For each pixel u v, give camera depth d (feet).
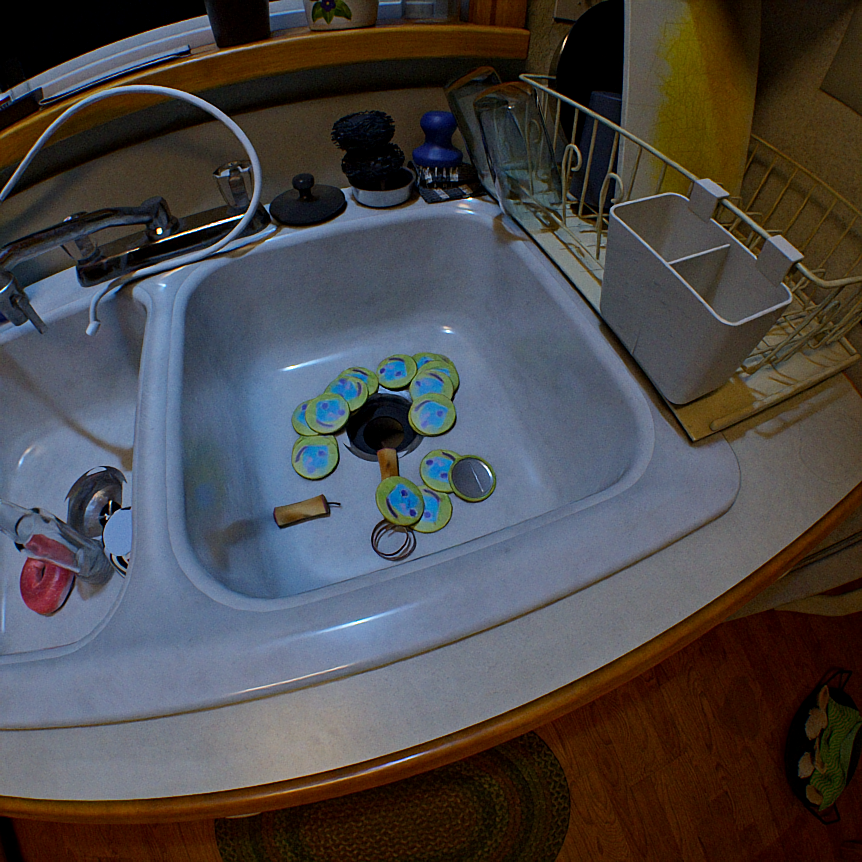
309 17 1.069
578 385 1.277
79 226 0.975
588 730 2.928
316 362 1.859
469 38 1.208
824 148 0.996
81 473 1.535
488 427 1.696
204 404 1.216
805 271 0.624
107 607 1.237
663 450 0.952
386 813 2.553
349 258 1.572
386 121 1.316
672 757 2.722
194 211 1.515
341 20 1.059
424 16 1.354
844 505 0.898
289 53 1.088
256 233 1.434
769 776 2.457
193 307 1.313
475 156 1.745
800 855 1.859
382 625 0.738
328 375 1.830
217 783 0.581
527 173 1.677
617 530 0.842
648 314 0.884
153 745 0.605
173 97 1.061
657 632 0.754
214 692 0.649
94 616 1.212
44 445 1.585
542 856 2.317
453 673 0.724
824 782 2.187
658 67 0.964
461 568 0.801
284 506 1.448
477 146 1.703
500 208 1.543
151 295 1.250
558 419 1.437
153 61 0.988
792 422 1.056
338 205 1.464
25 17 0.780
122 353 1.493
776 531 0.866
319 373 1.835
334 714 0.675
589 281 1.243
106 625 0.693
